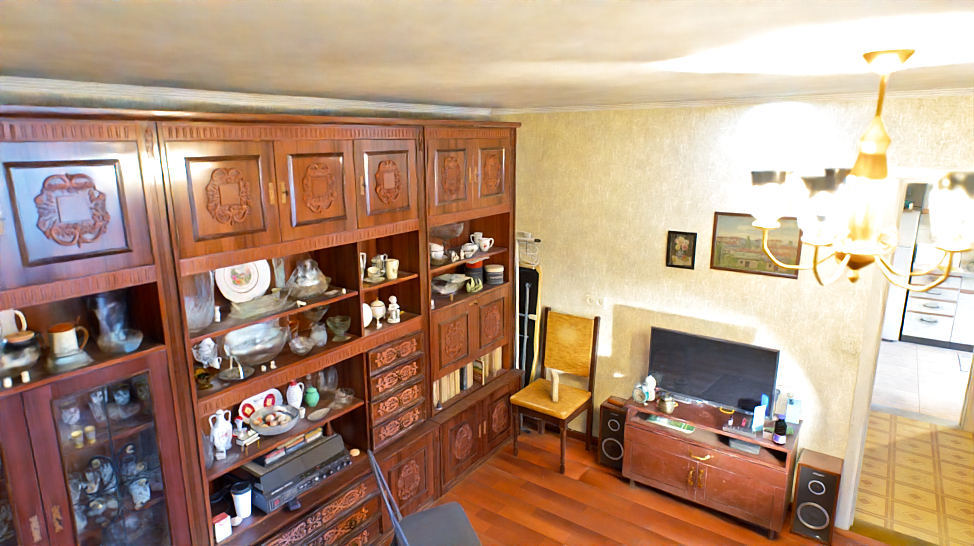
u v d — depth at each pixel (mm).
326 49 1369
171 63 1620
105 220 1954
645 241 3768
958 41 1369
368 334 3059
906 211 6113
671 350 3563
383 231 3038
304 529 2771
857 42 1353
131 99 2319
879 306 3064
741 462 3249
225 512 2680
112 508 2221
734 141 3340
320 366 2808
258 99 2746
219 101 2608
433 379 3557
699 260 3585
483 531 3364
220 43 1280
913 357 5945
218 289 2704
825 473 3177
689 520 3452
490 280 4058
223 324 2453
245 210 2368
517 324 4391
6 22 1056
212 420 2768
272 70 1789
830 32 1213
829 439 3341
